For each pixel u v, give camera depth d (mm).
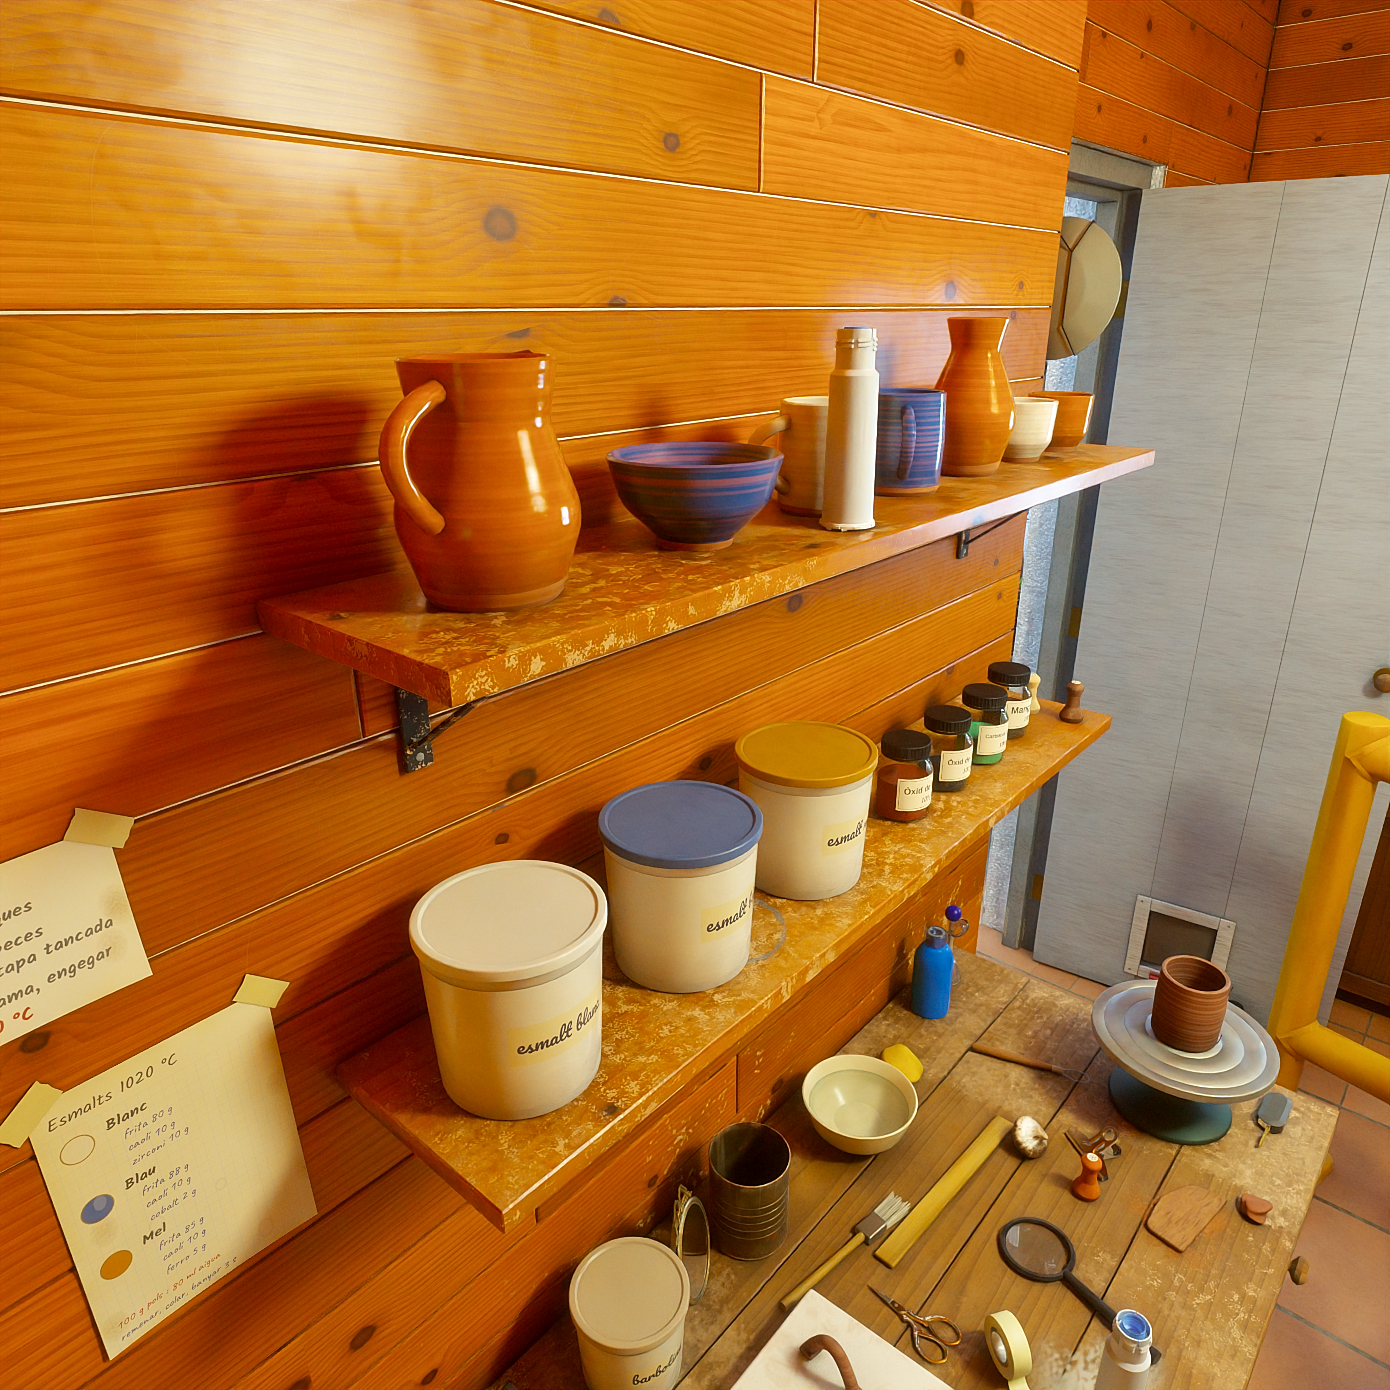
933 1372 981
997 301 1247
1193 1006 1212
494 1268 942
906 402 895
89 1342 643
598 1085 718
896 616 1241
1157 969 2683
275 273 573
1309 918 1954
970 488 971
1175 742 2468
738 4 797
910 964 1544
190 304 543
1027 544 2632
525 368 539
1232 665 2340
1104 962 2757
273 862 662
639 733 917
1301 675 2265
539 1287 1004
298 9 549
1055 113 1246
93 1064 602
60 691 540
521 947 655
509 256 690
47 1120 588
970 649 1436
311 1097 732
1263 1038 1262
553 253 717
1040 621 2667
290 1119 720
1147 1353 868
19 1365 611
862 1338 978
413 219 630
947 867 1566
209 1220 688
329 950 713
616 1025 777
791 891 937
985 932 3022
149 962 615
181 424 554
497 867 747
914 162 1037
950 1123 1280
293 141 564
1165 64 2040
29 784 539
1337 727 2256
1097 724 1333
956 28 1037
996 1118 1279
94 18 481
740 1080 1219
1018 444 1112
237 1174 696
